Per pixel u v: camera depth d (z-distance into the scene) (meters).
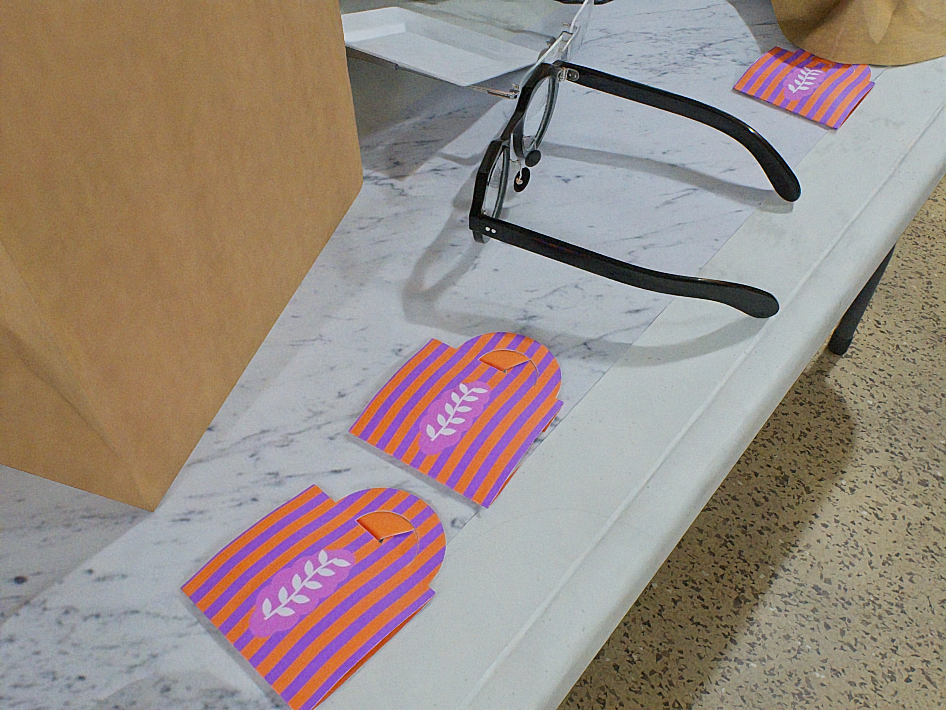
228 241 0.360
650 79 0.559
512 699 0.307
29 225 0.252
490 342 0.408
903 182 0.501
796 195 0.480
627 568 0.342
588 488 0.363
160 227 0.314
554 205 0.476
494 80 0.552
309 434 0.375
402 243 0.453
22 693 0.301
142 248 0.306
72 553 0.336
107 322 0.296
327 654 0.307
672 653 1.093
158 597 0.326
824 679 1.078
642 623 1.117
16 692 0.302
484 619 0.325
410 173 0.490
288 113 0.387
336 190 0.449
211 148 0.336
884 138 0.528
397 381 0.387
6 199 0.242
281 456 0.367
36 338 0.307
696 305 0.433
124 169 0.288
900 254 1.581
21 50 0.237
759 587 1.154
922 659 1.097
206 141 0.332
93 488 0.351
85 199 0.273
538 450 0.375
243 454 0.367
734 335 0.421
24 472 0.358
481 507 0.355
